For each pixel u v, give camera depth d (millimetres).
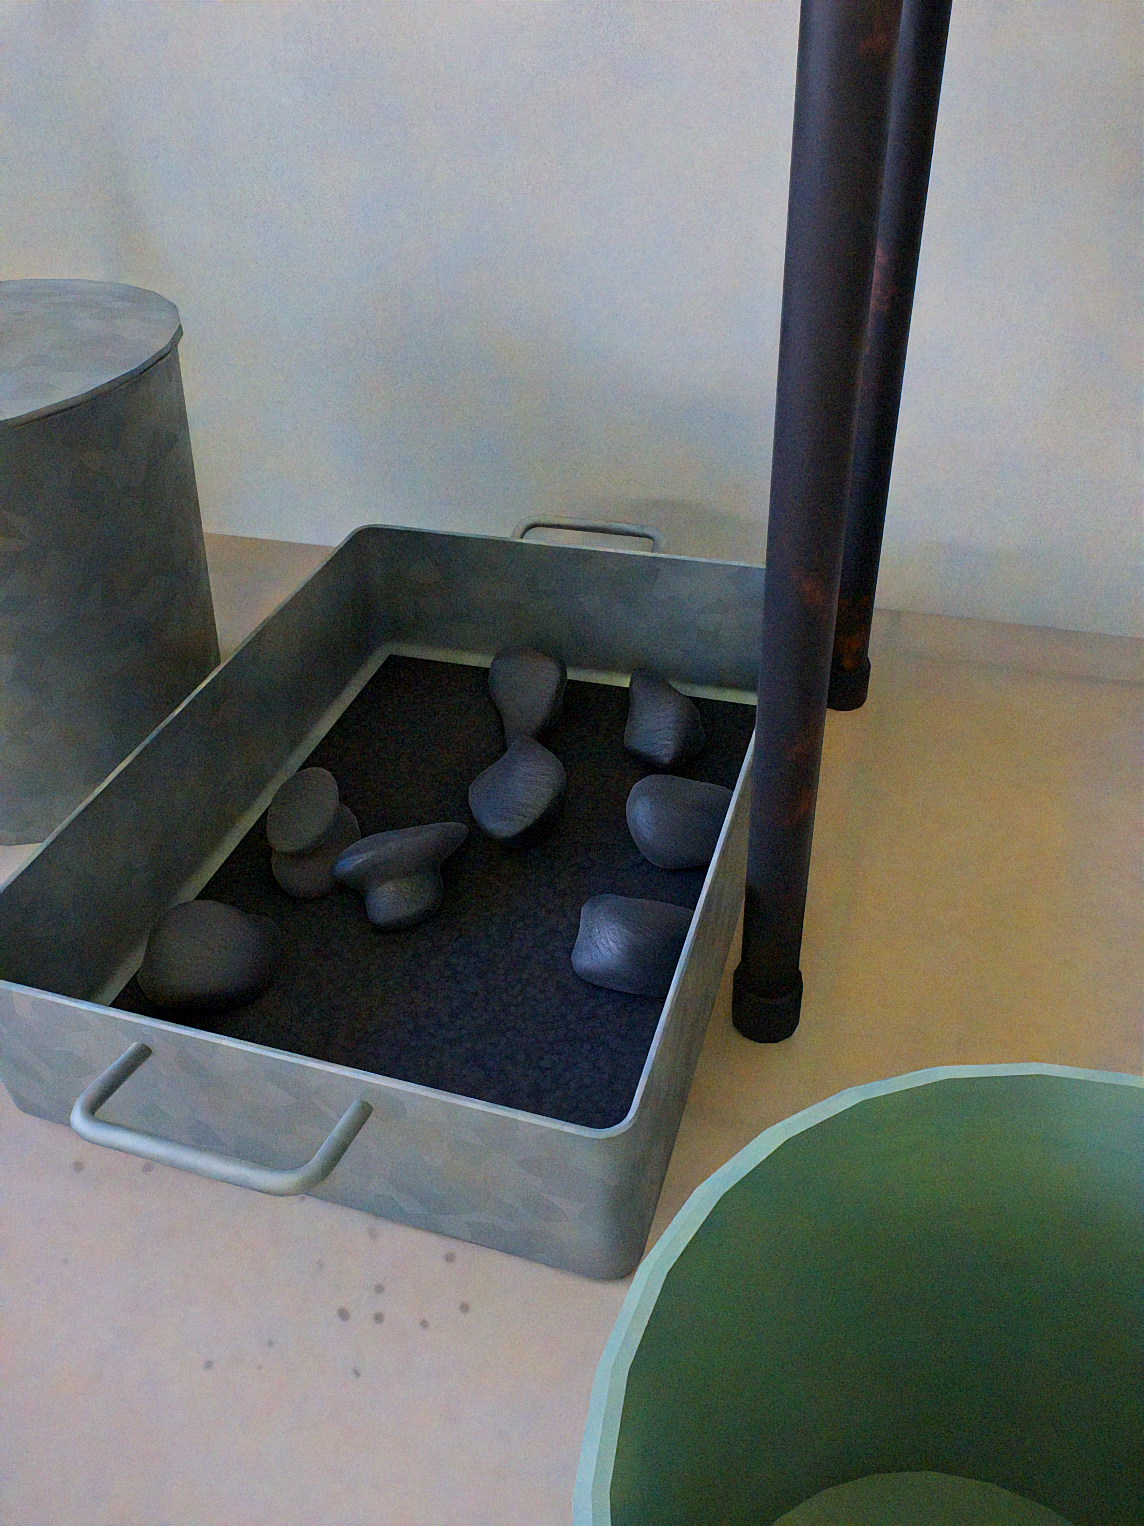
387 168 635
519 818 523
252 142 650
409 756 601
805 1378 282
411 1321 372
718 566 586
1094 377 587
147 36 633
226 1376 361
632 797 519
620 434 687
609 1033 452
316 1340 368
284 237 679
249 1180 325
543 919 503
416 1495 332
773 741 365
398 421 729
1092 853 525
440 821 558
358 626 653
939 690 632
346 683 650
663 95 571
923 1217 259
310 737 617
